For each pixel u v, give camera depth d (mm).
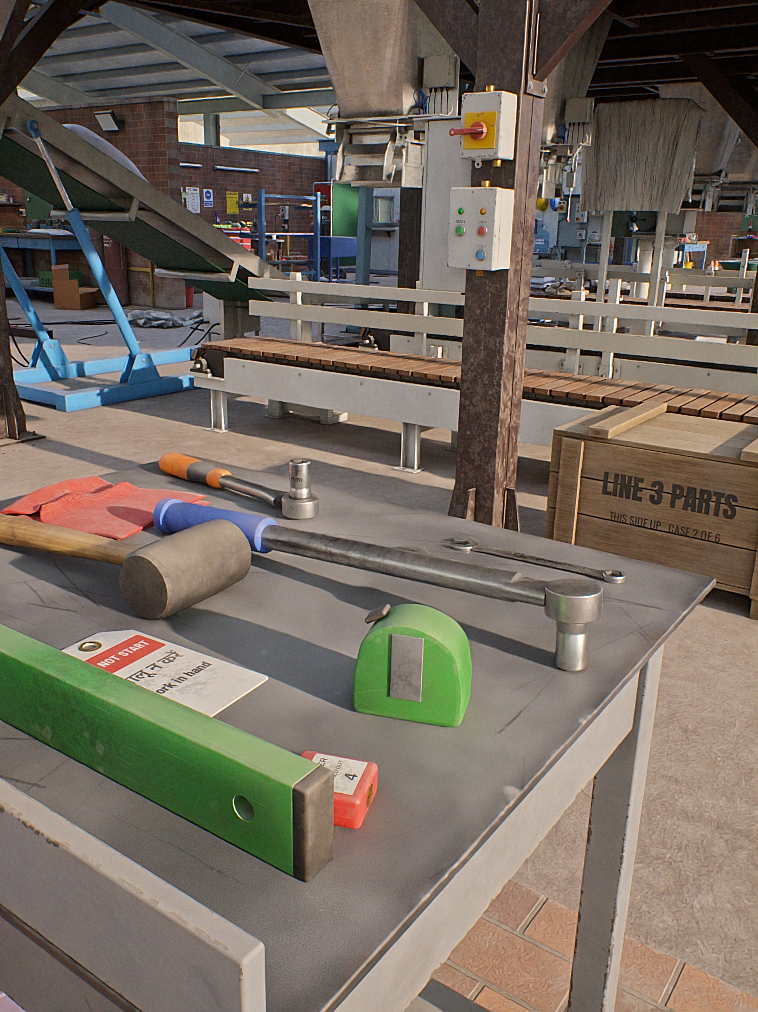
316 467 4121
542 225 17056
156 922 326
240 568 731
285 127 29571
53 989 478
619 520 2786
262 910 403
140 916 332
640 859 1610
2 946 504
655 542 2734
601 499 2804
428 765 514
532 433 3692
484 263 2510
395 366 4120
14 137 5235
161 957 330
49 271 11657
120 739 479
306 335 6907
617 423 2801
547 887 1537
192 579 681
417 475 4029
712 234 18663
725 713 2103
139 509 934
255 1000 311
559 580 632
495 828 469
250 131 30458
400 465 4166
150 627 679
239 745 438
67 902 363
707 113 7335
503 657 644
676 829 1693
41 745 525
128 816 464
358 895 413
